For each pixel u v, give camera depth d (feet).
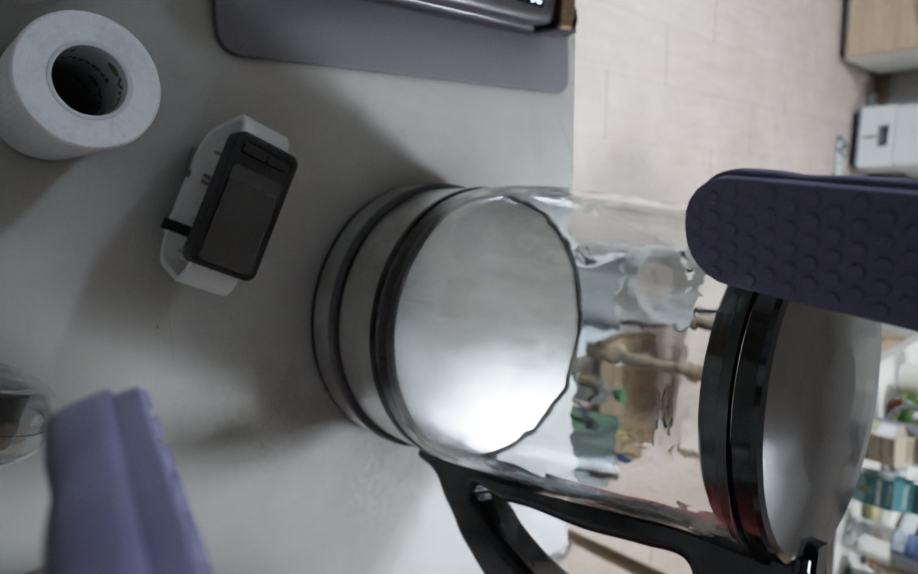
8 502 0.859
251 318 1.072
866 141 10.139
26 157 0.841
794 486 0.677
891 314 0.361
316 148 1.128
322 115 1.130
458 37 1.312
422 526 1.373
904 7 8.995
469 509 1.098
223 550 1.072
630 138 6.116
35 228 0.855
